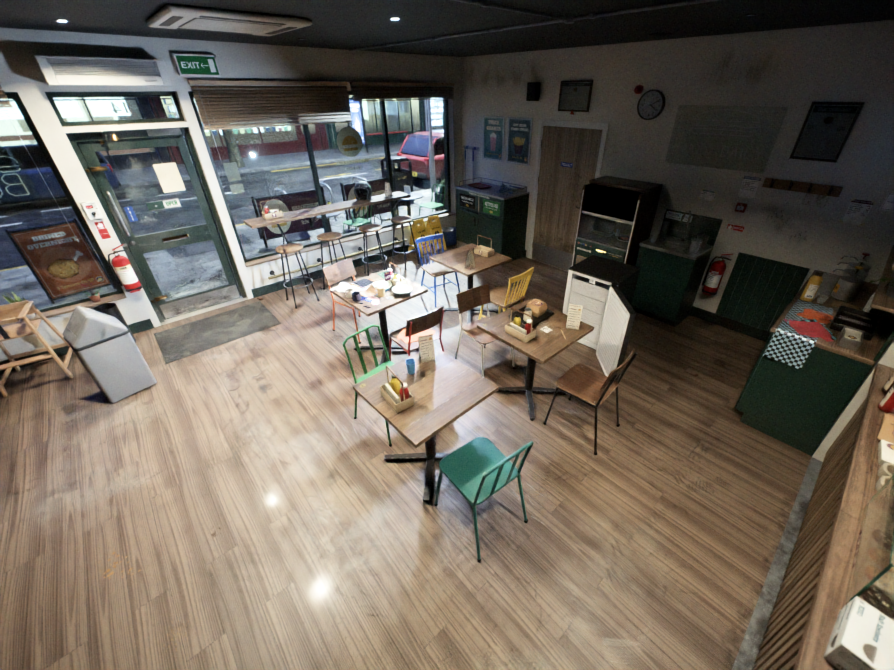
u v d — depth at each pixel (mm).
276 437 3145
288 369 3912
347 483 2774
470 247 4810
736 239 4175
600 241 4793
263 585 2203
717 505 2618
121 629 2025
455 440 3112
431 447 2823
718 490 2716
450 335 4445
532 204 6015
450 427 3232
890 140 3132
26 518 2554
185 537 2442
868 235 3420
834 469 2325
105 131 3772
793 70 3397
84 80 3380
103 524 2517
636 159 4642
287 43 4220
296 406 3453
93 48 3472
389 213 7241
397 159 9205
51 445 3081
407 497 2677
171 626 2036
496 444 3075
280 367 3941
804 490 2714
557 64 4939
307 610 2097
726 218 4173
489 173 6462
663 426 3234
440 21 2911
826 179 3490
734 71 3691
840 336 2678
